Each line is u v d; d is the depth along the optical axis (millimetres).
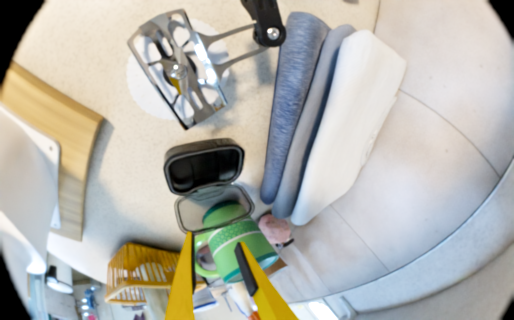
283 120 148
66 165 62
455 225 120
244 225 213
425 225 174
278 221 337
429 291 149
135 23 54
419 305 150
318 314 878
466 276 77
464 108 87
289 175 176
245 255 73
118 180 122
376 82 103
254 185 259
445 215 139
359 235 315
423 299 155
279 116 149
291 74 117
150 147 128
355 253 333
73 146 62
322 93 115
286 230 342
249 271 62
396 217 228
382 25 142
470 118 82
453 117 108
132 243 171
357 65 76
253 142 199
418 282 180
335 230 383
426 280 163
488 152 62
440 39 74
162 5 56
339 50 82
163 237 217
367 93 104
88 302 716
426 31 86
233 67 125
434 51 94
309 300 600
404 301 203
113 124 92
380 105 145
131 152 117
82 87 54
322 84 110
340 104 97
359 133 160
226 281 169
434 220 158
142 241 194
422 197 179
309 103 124
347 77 83
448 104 109
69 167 65
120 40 56
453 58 72
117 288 109
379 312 261
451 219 128
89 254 132
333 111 102
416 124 167
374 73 89
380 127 203
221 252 186
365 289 320
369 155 259
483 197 74
